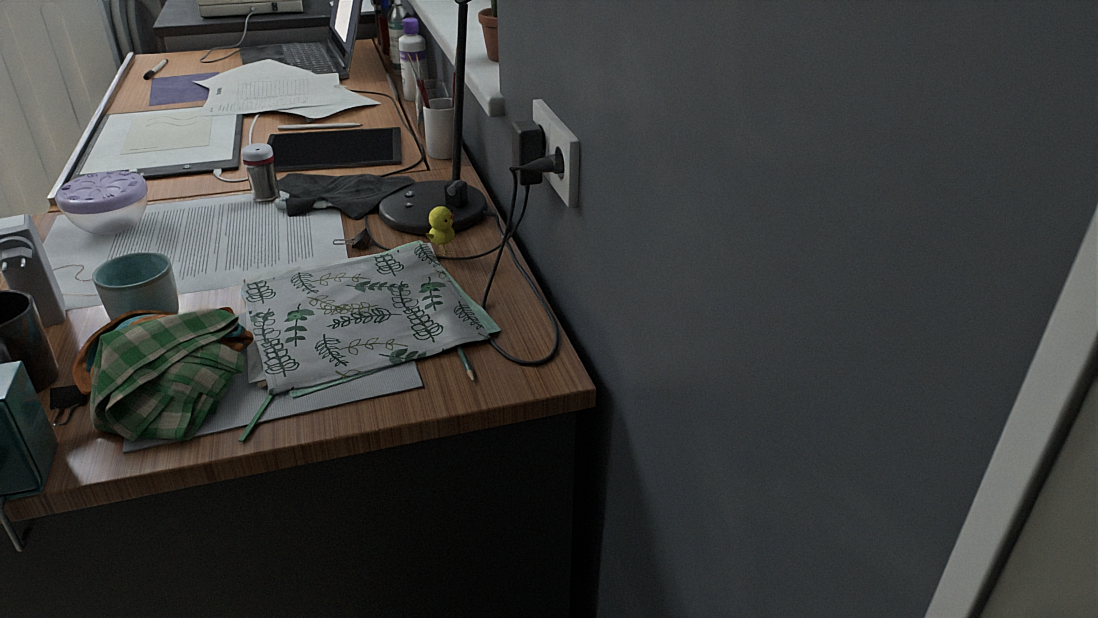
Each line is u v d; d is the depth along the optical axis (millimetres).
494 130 1264
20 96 2433
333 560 888
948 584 365
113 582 812
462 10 1031
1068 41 287
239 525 821
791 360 503
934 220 364
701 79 562
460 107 1107
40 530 752
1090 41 279
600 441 950
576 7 796
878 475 434
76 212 1089
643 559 859
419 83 1353
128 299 899
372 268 1062
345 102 1621
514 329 948
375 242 1126
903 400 404
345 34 1836
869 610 462
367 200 1220
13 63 2380
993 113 323
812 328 474
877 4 379
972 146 336
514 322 961
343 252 1108
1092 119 282
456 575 964
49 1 2304
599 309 874
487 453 871
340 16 1903
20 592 783
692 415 669
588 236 873
